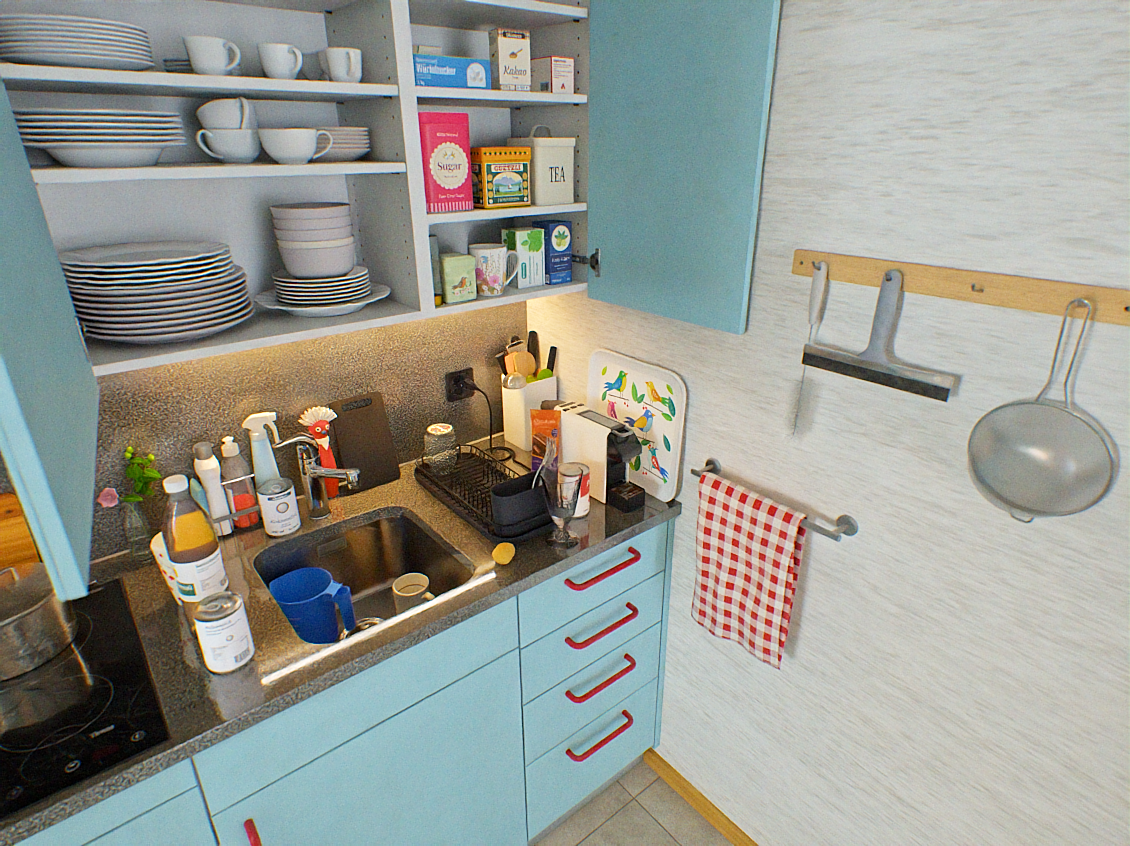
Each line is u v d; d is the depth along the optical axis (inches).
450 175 51.63
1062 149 33.80
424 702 49.89
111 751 37.27
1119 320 33.34
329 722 44.80
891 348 43.15
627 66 52.33
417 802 52.78
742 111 45.75
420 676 48.82
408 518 62.44
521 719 58.05
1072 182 33.82
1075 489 34.54
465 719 53.39
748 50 44.28
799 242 46.28
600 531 57.80
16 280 23.81
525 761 60.32
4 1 41.47
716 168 48.51
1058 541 38.50
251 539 56.95
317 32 52.78
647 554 62.60
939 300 40.14
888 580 47.64
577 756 63.29
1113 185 32.64
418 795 52.60
